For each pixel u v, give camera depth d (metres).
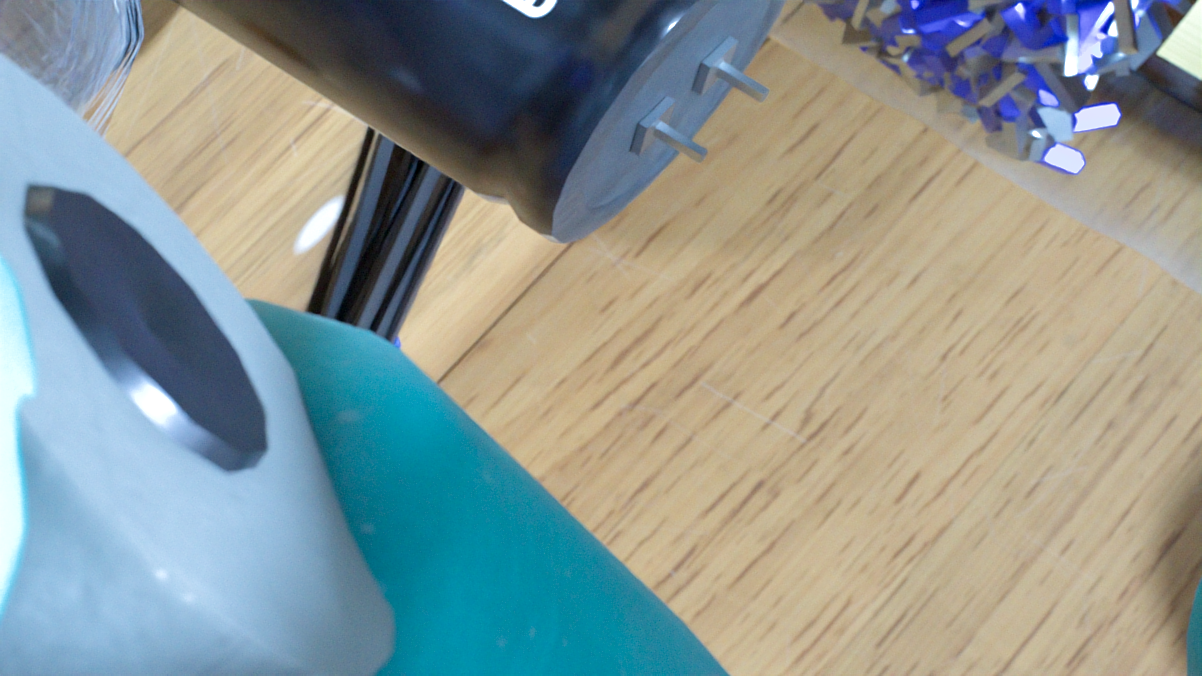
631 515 0.568
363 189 0.433
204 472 0.057
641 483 0.571
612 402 0.578
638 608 0.073
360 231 0.443
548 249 0.580
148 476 0.054
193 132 0.363
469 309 0.558
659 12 0.249
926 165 0.605
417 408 0.067
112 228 0.061
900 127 0.608
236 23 0.269
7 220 0.056
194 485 0.056
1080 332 0.590
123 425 0.054
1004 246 0.597
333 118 0.406
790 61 0.614
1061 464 0.577
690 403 0.579
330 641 0.057
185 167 0.370
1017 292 0.593
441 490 0.065
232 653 0.053
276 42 0.266
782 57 0.614
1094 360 0.587
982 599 0.564
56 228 0.057
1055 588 0.566
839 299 0.590
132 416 0.055
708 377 0.581
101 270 0.058
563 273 0.590
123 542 0.051
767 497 0.571
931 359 0.586
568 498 0.569
